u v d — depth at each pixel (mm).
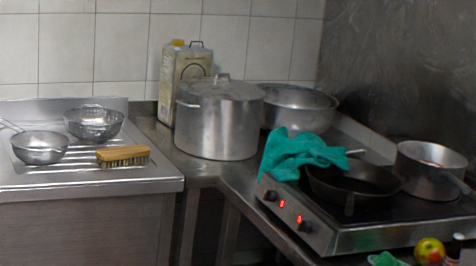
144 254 2042
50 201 1916
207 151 2043
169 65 2276
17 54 2307
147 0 2293
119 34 2331
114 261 2035
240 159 2048
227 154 2031
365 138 2221
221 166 2002
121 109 2432
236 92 2004
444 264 1082
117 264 2042
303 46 2455
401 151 1692
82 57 2347
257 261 2848
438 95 1813
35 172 1961
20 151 1969
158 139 2222
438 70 1801
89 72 2374
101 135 2120
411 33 1906
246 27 2389
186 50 2236
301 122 2162
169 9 2318
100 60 2361
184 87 2069
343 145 2209
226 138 2010
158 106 2406
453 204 1544
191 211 2006
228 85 2057
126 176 1920
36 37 2292
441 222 1474
